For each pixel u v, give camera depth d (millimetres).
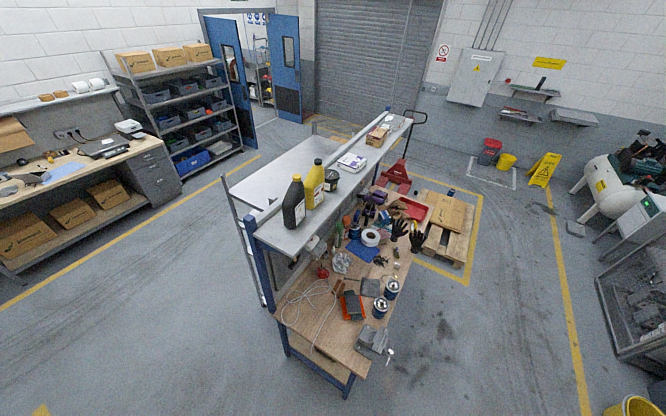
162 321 2299
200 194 3723
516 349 2248
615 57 3389
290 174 1623
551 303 2610
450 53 4312
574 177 4384
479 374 2084
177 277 2651
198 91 3573
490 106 4442
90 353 2076
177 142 3572
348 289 1679
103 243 2951
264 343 2194
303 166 1704
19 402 1818
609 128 3808
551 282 2809
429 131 5247
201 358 2084
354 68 5277
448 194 3935
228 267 2773
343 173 1375
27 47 2406
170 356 2085
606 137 3882
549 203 3931
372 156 1535
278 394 1921
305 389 1953
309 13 5170
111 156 2747
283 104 5761
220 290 2559
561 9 3400
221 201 3622
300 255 1432
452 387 2006
